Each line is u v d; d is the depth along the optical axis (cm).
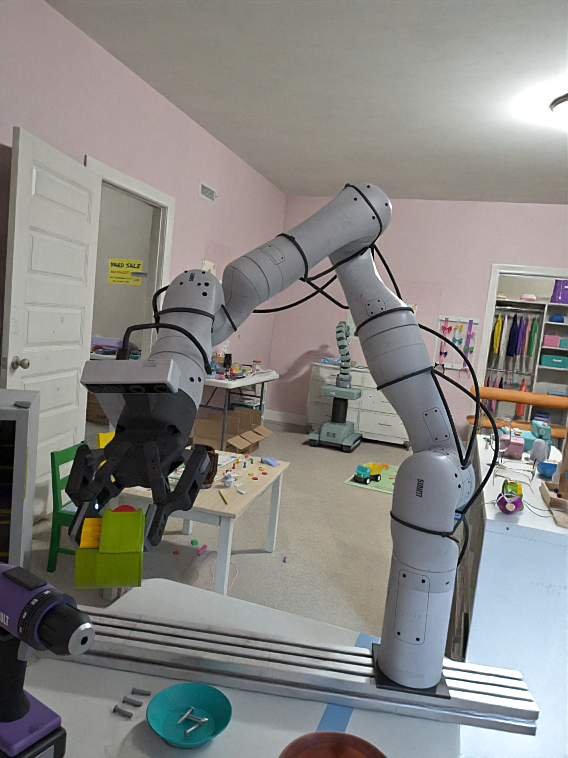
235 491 243.2
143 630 85.0
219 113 417.6
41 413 300.4
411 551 75.9
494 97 340.3
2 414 196.3
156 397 55.5
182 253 450.2
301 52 309.2
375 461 534.3
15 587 60.5
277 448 545.0
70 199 303.1
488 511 165.3
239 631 87.1
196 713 73.4
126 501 231.8
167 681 79.7
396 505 77.8
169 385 50.8
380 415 604.8
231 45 309.7
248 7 269.7
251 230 579.5
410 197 614.5
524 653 157.9
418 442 82.9
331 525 351.9
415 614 75.9
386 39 285.8
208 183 476.4
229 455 302.4
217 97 386.9
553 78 308.4
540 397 534.5
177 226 437.2
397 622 77.4
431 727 76.0
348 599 259.0
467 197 588.1
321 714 76.3
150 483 51.0
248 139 472.0
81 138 322.3
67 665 80.8
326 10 265.2
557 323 619.3
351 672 80.2
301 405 679.3
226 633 86.4
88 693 75.6
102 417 570.3
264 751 68.7
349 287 85.6
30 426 208.2
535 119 366.8
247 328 605.1
